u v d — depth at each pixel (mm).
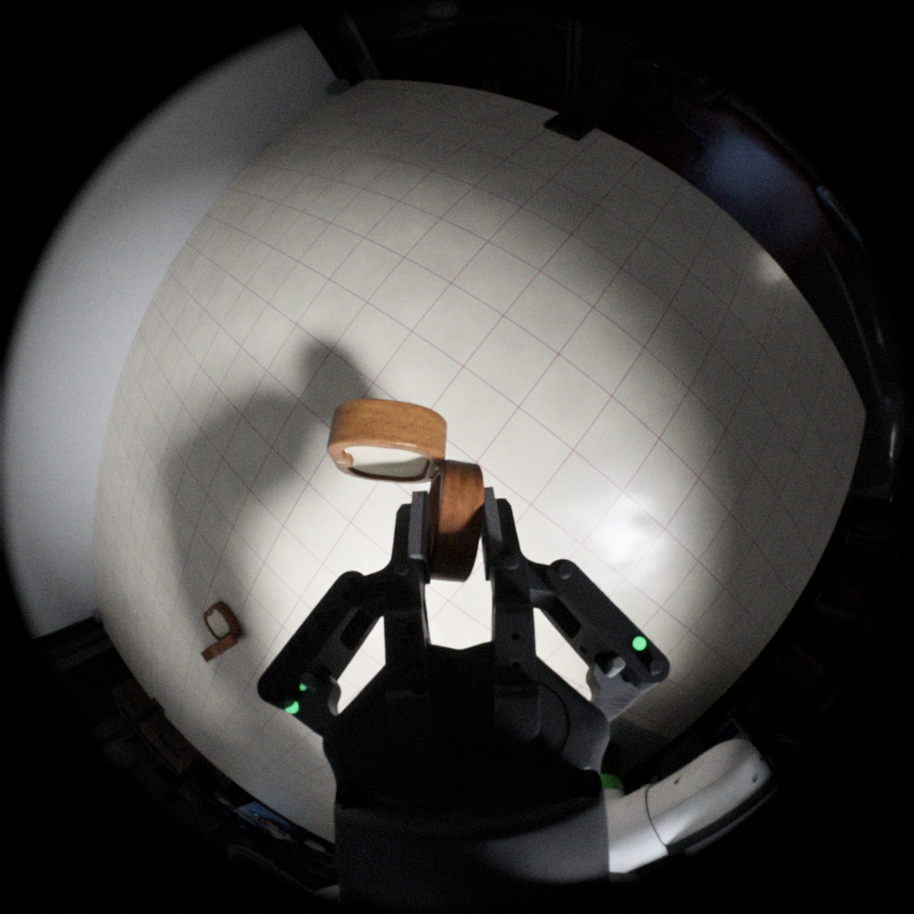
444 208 337
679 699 313
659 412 313
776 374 280
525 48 486
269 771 447
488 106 316
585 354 323
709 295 293
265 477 384
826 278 317
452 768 59
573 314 323
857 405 237
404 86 332
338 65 261
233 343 387
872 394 286
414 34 310
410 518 134
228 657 421
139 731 723
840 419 252
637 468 320
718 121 761
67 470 368
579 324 322
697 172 905
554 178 314
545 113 304
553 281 324
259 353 380
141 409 433
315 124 361
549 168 313
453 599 354
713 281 290
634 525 322
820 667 462
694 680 310
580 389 326
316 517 374
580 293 320
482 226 331
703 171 895
